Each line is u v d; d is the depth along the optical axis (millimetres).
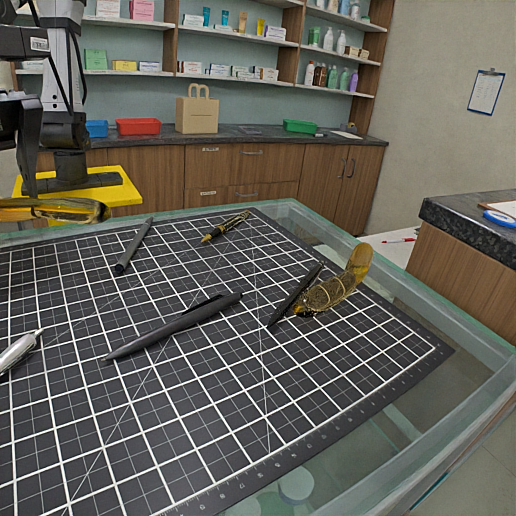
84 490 159
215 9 1717
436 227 397
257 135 1835
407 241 1050
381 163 2453
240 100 2080
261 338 284
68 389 214
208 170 1763
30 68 1321
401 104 2188
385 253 963
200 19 1573
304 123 2222
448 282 390
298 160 2024
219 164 1777
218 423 209
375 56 2226
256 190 1981
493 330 345
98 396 213
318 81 2142
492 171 1741
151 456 183
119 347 243
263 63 2024
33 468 164
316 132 2208
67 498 154
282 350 274
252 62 1987
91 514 149
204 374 244
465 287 371
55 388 212
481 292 353
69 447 178
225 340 277
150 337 257
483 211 387
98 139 1430
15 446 172
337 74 2329
